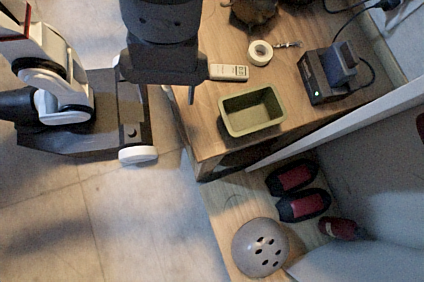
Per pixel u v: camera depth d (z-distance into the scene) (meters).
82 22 1.494
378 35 0.554
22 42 0.624
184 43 0.275
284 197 0.906
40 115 0.998
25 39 0.616
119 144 1.171
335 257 0.761
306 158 0.968
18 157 1.260
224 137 0.480
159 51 0.276
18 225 1.185
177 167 1.345
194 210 1.299
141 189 1.294
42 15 1.474
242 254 0.767
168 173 1.331
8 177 1.232
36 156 1.272
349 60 0.432
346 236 0.758
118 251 1.208
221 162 1.218
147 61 0.287
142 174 1.313
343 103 0.531
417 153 0.556
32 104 1.004
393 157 0.620
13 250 1.158
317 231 0.902
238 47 0.535
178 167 1.345
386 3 0.490
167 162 1.345
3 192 1.213
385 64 0.560
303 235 0.893
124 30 1.514
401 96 0.236
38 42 0.663
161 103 1.425
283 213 0.868
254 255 0.748
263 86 0.456
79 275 1.163
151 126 1.384
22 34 0.598
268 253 0.750
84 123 1.176
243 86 0.513
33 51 0.663
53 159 1.278
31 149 1.277
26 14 0.614
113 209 1.253
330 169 0.902
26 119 1.029
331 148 0.855
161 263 1.217
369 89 0.549
